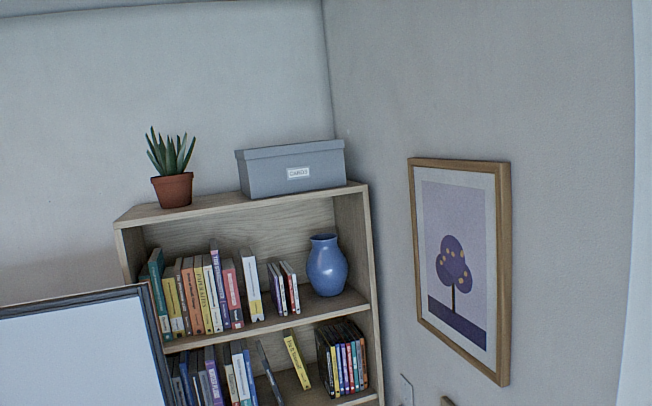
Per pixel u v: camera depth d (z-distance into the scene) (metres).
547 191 0.534
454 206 0.736
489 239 0.650
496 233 0.625
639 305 0.441
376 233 1.162
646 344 0.458
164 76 1.210
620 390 0.456
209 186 1.297
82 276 1.220
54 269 1.193
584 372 0.505
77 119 1.155
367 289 1.181
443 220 0.779
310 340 1.438
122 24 1.153
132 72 1.182
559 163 0.507
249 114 1.301
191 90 1.239
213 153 1.286
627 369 0.454
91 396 0.761
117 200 1.221
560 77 0.482
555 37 0.478
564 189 0.505
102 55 1.150
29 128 1.119
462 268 0.739
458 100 0.698
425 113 0.810
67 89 1.135
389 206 1.048
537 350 0.590
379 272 1.183
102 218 1.215
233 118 1.289
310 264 1.236
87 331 0.744
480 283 0.690
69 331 0.733
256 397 1.172
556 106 0.497
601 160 0.445
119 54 1.164
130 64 1.177
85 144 1.172
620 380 0.453
